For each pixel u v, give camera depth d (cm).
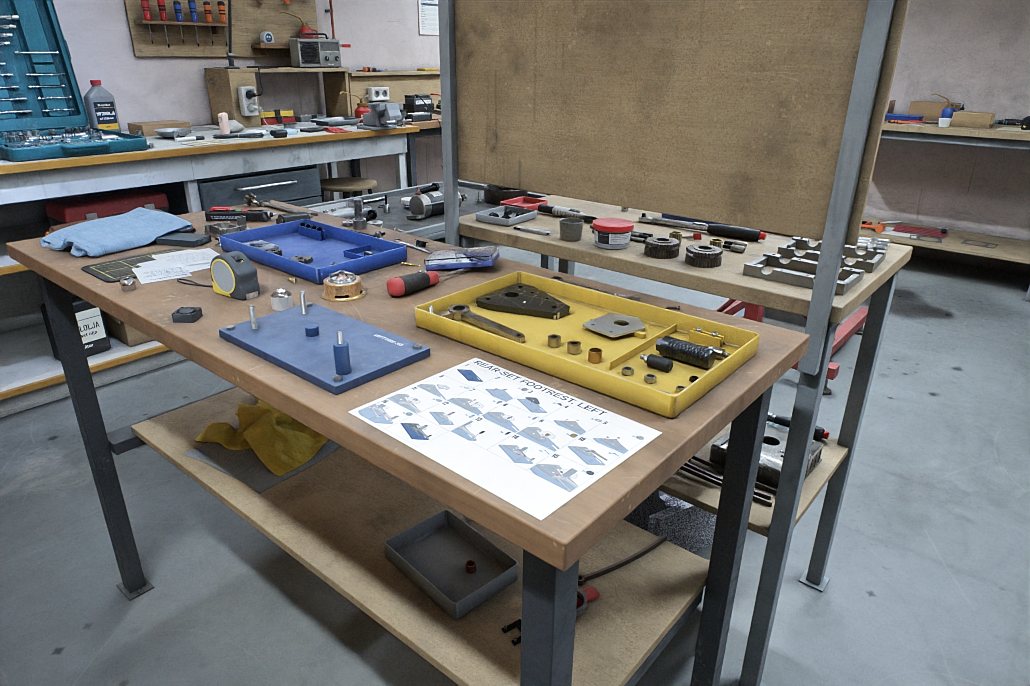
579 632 104.8
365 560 118.9
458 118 149.5
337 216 163.0
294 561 183.3
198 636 159.6
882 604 171.8
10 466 222.5
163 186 302.2
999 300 387.6
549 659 67.1
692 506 180.4
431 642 102.7
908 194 462.3
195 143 277.5
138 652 155.1
